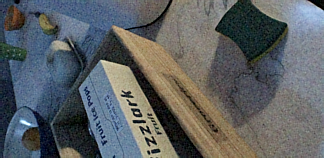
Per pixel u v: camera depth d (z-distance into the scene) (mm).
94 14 433
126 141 217
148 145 216
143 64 289
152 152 213
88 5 389
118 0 372
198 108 292
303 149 268
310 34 279
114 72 266
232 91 335
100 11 413
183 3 419
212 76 360
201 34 384
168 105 250
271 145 291
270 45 287
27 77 884
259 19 297
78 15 448
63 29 731
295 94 281
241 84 328
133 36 363
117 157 223
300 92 278
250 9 306
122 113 226
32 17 939
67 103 405
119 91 246
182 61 403
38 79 810
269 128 296
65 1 382
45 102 746
